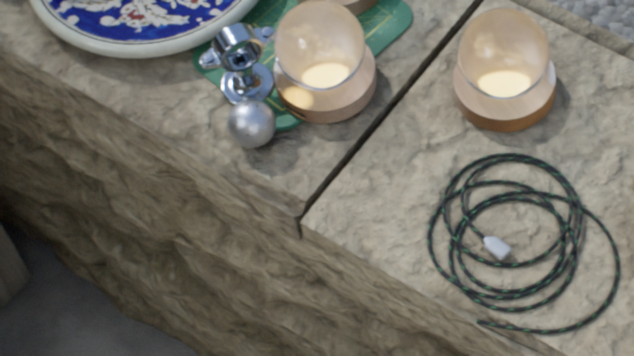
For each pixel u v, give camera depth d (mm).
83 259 1877
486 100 1348
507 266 1279
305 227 1318
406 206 1318
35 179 1761
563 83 1379
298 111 1360
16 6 1462
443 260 1288
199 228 1529
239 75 1369
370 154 1349
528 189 1315
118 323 1949
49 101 1508
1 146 1743
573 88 1375
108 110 1400
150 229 1605
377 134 1360
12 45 1437
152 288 1774
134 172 1522
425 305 1288
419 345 1451
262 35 1349
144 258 1765
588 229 1296
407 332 1455
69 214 1809
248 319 1664
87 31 1407
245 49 1369
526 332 1249
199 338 1823
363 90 1359
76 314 1960
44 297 1976
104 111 1409
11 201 1871
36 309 1968
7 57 1452
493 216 1308
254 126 1329
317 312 1533
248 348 1745
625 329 1245
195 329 1796
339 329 1533
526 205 1312
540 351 1252
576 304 1259
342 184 1334
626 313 1252
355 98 1355
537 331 1244
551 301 1262
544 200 1307
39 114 1551
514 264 1278
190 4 1423
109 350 1930
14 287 1966
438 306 1273
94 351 1930
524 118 1339
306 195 1330
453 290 1274
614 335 1242
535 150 1342
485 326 1261
